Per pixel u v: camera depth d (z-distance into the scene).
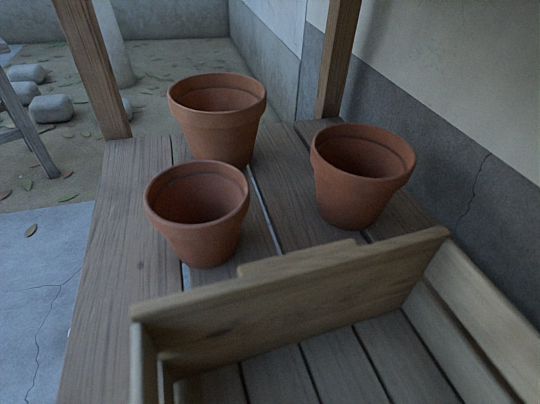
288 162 0.623
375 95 0.695
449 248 0.292
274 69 1.381
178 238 0.349
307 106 1.089
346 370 0.332
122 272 0.416
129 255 0.437
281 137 0.693
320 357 0.341
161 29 2.174
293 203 0.534
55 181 1.027
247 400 0.313
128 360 0.336
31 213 0.915
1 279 0.751
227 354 0.313
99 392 0.312
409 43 0.569
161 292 0.397
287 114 1.305
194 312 0.240
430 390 0.322
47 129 1.260
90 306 0.379
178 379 0.315
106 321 0.366
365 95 0.733
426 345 0.363
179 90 0.559
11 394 0.577
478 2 0.430
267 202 0.533
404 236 0.288
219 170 0.434
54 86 1.560
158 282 0.408
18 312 0.693
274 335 0.320
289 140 0.685
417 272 0.331
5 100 0.845
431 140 0.555
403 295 0.364
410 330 0.369
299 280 0.260
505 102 0.416
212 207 0.466
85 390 0.313
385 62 0.643
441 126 0.528
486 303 0.264
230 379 0.320
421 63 0.549
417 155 0.595
